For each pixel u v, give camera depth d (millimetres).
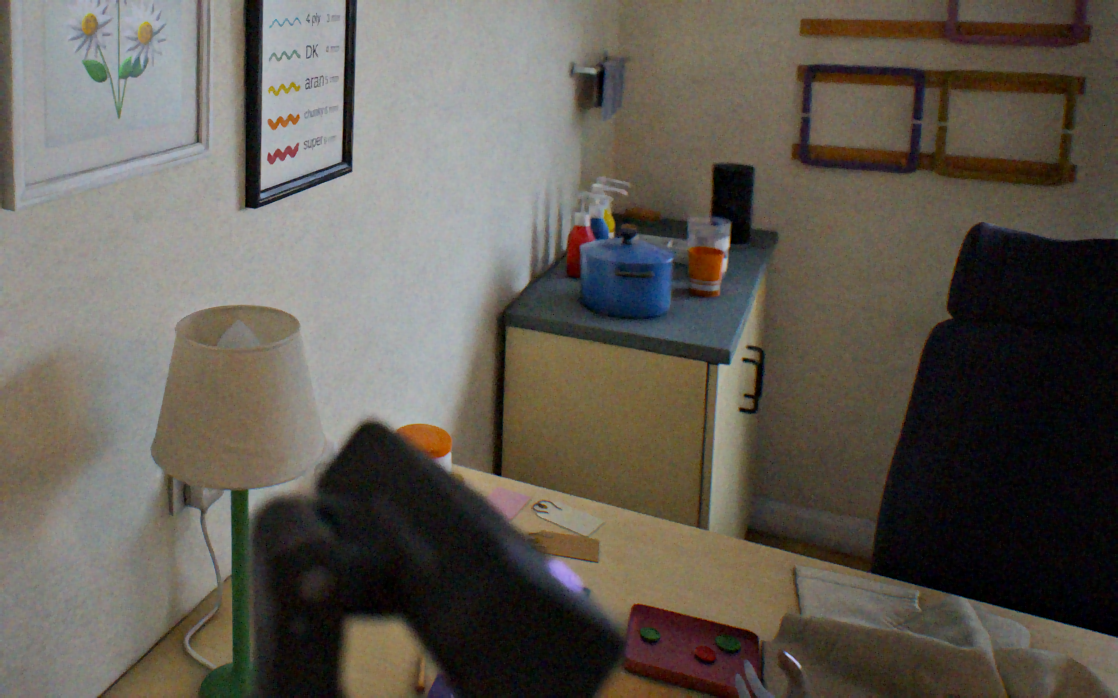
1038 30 2414
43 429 938
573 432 2038
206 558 1196
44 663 960
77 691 1005
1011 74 2428
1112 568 1590
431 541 285
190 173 1115
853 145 2655
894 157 2597
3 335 885
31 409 922
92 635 1020
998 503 1661
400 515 301
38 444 933
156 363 1084
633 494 1991
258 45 1183
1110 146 2383
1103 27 2364
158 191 1066
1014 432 1647
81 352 977
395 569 288
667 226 2768
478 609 268
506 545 273
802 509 2817
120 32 978
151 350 1074
